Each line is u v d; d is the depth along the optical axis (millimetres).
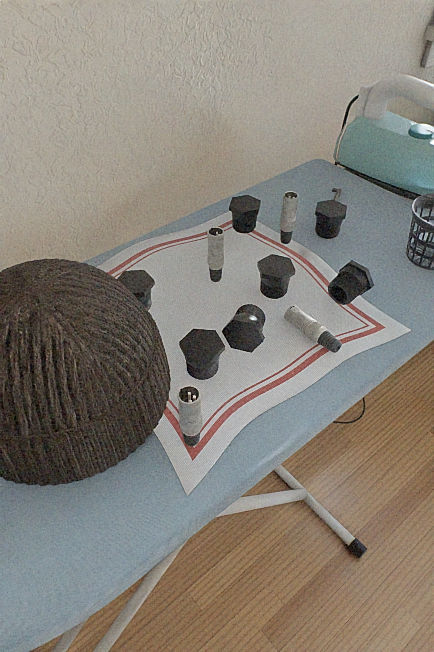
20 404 365
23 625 346
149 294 550
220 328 548
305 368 507
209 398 481
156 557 385
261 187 759
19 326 366
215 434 453
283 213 622
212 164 856
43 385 363
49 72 598
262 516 1295
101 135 689
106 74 645
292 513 1300
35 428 374
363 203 728
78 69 618
